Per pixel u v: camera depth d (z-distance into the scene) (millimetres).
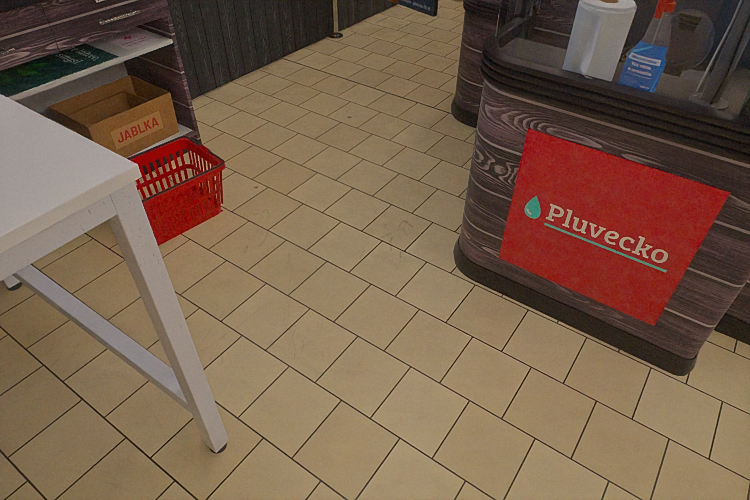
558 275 1694
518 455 1435
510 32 1552
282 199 2278
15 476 1369
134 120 2258
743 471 1412
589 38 1280
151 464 1399
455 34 3774
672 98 1232
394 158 2537
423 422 1503
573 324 1759
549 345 1715
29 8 1721
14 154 850
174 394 1308
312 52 3486
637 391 1592
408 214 2215
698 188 1290
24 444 1434
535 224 1635
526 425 1502
